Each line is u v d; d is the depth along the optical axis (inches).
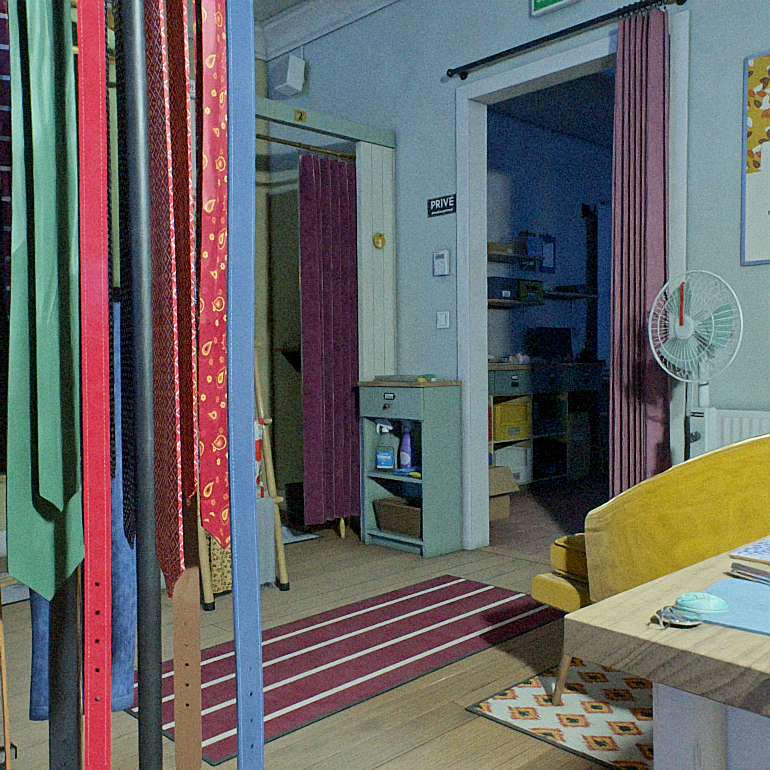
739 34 115.81
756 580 27.27
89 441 28.26
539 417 237.27
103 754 28.38
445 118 155.55
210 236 35.87
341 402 160.60
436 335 159.17
